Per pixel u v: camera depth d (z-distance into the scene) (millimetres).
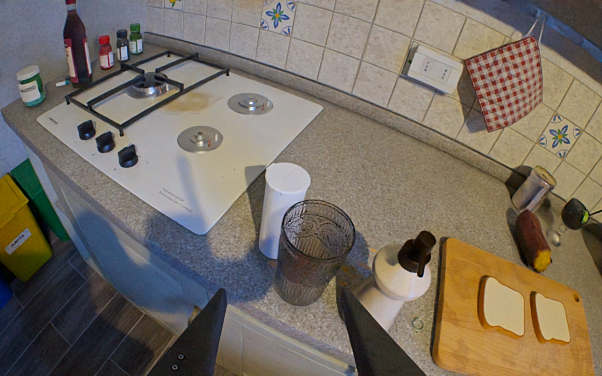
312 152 617
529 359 327
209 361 118
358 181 578
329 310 371
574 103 516
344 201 529
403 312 387
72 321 938
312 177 559
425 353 344
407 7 583
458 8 543
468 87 630
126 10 896
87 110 533
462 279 425
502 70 519
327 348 346
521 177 681
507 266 463
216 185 486
